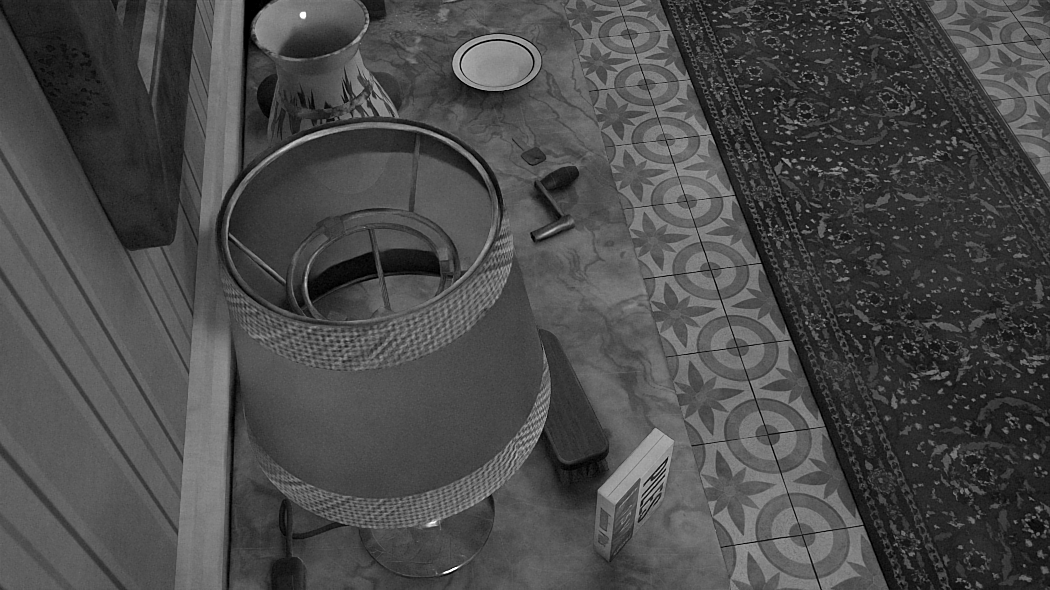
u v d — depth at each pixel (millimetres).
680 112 2386
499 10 1230
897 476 1775
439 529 784
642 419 867
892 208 2173
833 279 2054
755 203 2189
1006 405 1862
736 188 2218
